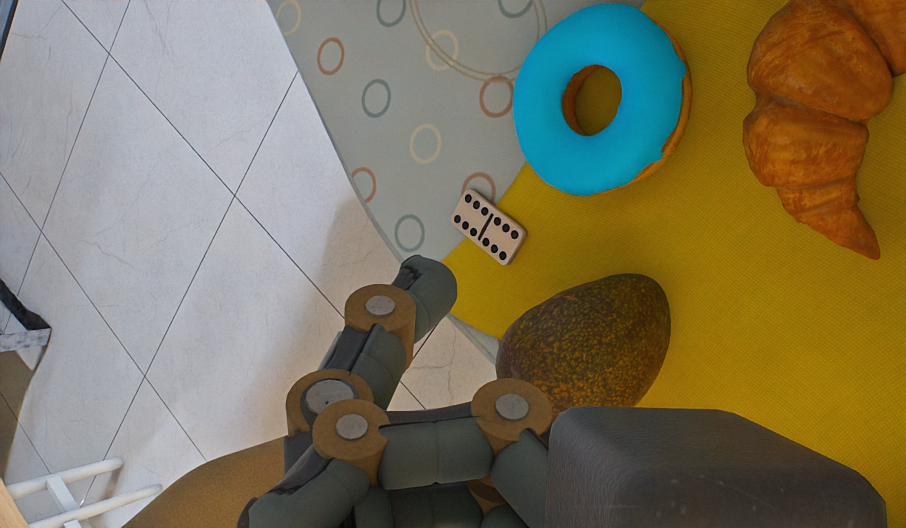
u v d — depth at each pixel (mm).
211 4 1869
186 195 1977
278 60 1765
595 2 442
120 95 2091
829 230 365
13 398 2543
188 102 1943
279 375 1849
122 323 2173
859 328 381
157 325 2087
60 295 2333
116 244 2156
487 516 156
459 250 505
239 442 1948
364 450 139
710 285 421
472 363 1551
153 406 2128
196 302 1991
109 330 2210
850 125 344
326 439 140
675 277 431
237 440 1951
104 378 2244
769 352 407
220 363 1961
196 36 1907
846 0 335
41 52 2284
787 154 349
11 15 2353
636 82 394
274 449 425
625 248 445
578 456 61
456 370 1573
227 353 1943
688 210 423
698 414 69
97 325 2240
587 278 459
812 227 372
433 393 1609
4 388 2570
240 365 1921
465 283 505
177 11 1938
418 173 519
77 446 2356
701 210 419
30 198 2380
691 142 419
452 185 505
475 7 485
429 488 157
